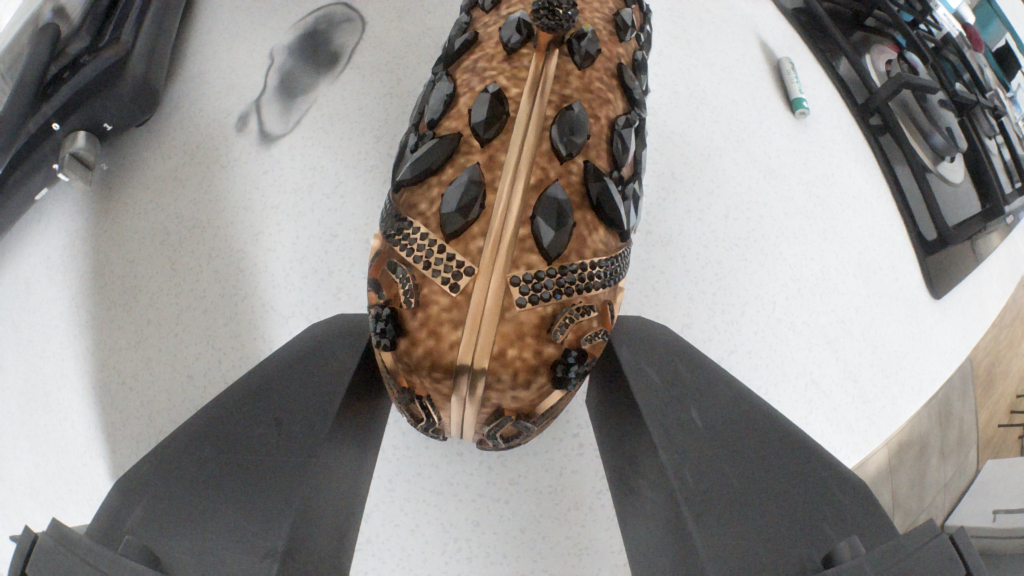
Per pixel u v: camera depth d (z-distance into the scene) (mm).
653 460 59
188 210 158
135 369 140
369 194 164
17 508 105
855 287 171
